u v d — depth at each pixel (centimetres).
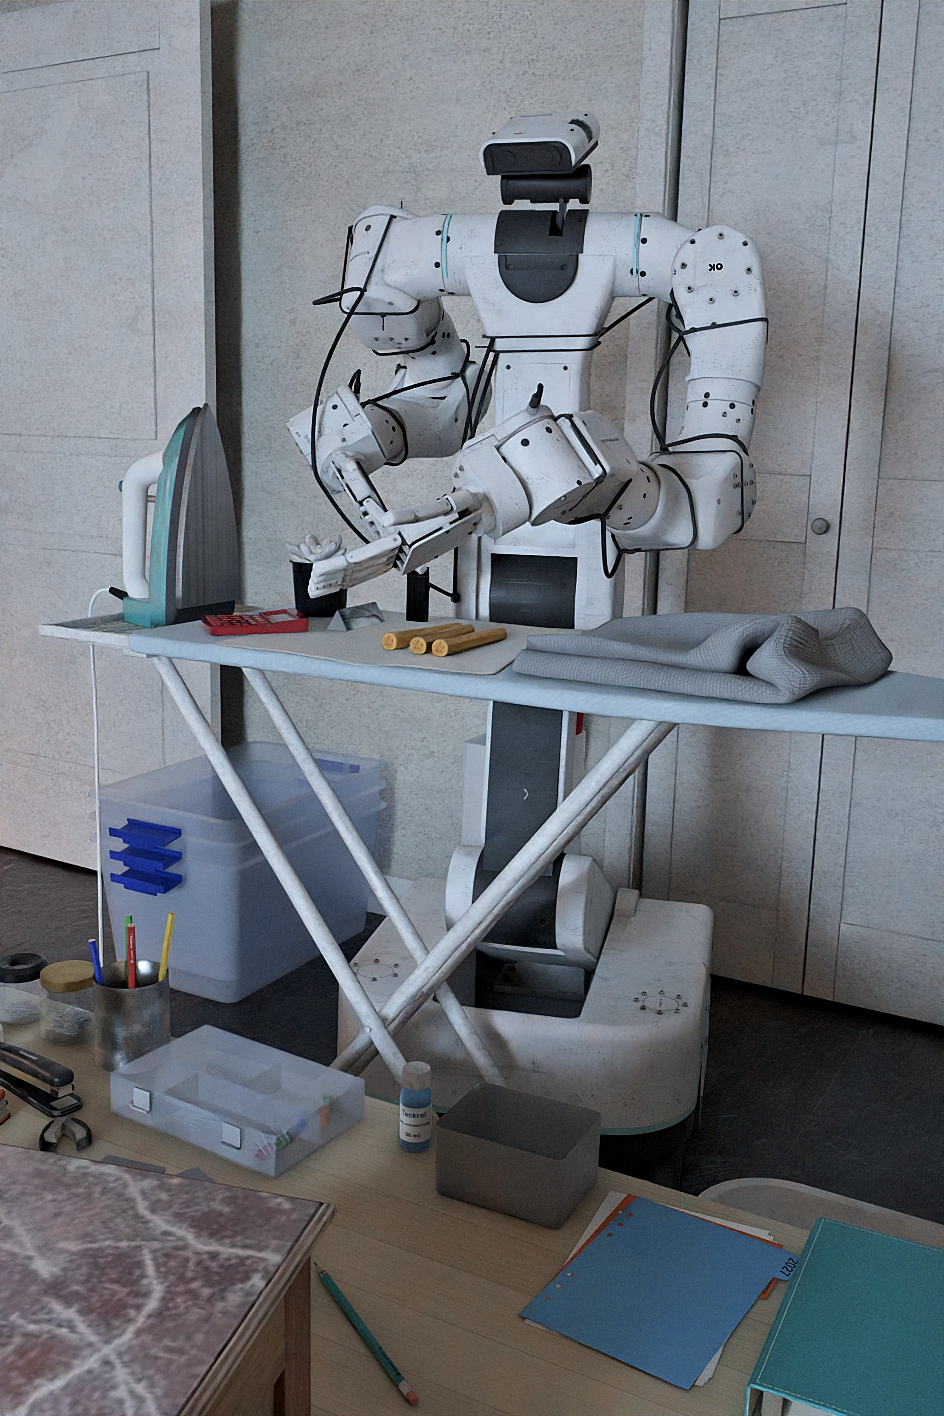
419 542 126.8
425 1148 132.7
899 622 257.0
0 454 337.1
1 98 317.3
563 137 161.2
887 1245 112.5
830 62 246.0
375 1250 116.8
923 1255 111.2
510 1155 120.6
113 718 332.3
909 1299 105.5
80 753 340.5
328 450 169.7
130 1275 67.8
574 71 265.2
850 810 267.8
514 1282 112.9
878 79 242.0
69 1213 73.0
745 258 161.2
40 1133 134.4
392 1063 160.8
